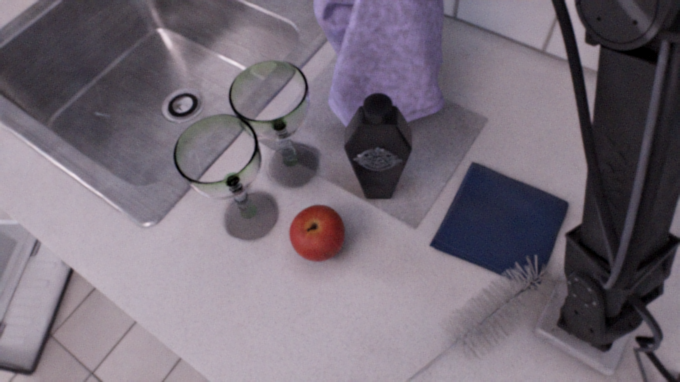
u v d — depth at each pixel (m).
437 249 0.575
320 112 0.695
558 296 0.521
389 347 0.526
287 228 0.608
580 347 0.493
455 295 0.549
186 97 0.957
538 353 0.510
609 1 0.254
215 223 0.620
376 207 0.613
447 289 0.553
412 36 0.550
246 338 0.543
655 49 0.259
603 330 0.424
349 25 0.552
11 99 0.866
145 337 1.464
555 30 0.681
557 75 0.698
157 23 1.054
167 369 1.411
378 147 0.510
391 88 0.604
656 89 0.243
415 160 0.641
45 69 0.911
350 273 0.572
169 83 0.985
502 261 0.557
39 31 0.871
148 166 0.884
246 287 0.573
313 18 0.795
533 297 0.540
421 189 0.618
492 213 0.590
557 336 0.500
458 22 0.768
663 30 0.241
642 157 0.251
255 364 0.528
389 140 0.499
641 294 0.403
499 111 0.673
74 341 1.474
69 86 0.966
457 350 0.518
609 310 0.411
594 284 0.404
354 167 0.550
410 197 0.614
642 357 0.500
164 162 0.885
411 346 0.524
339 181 0.634
